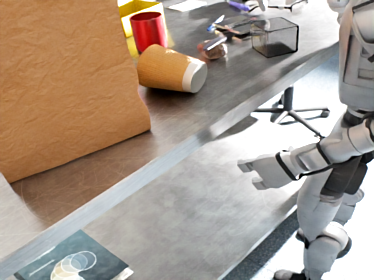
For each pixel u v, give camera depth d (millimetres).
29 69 525
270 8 1183
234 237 1286
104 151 665
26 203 577
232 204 1410
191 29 1093
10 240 518
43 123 583
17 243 513
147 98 797
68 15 504
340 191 852
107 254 1218
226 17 1149
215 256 1231
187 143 678
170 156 660
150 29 945
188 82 748
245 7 1160
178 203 1441
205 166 1597
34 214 556
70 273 1159
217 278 1163
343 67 721
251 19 1026
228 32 1041
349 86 738
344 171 829
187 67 745
